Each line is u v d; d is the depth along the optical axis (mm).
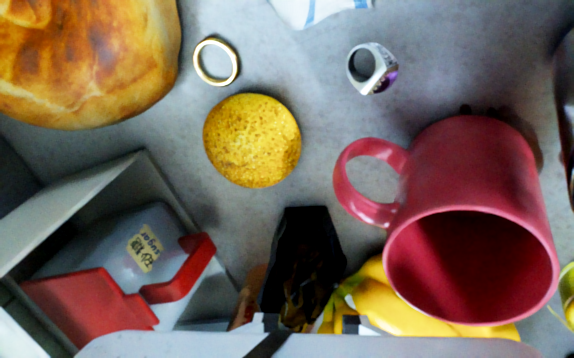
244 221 389
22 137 421
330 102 300
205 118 341
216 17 293
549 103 257
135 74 296
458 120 270
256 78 308
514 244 265
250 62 303
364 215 236
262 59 299
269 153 298
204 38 304
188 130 353
